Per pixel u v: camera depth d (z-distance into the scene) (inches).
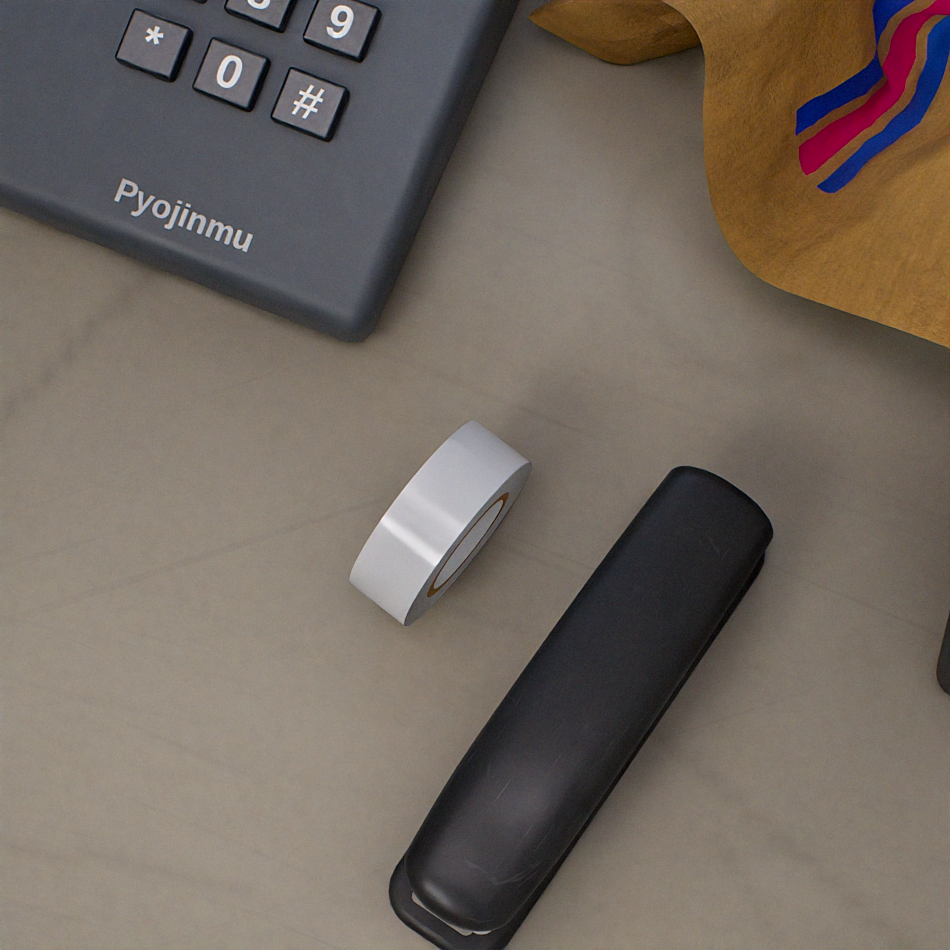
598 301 26.02
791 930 25.19
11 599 25.55
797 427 25.87
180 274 25.50
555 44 26.39
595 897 25.21
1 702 25.41
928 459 25.84
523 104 26.30
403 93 24.75
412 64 24.72
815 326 26.01
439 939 24.84
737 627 25.58
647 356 25.95
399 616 24.24
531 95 26.31
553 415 25.85
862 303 24.19
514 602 25.59
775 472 25.80
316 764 25.36
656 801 25.34
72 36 24.95
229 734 25.39
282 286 25.01
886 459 25.83
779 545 25.70
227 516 25.68
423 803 25.32
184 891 25.18
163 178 25.00
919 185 24.28
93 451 25.76
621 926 25.17
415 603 24.08
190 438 25.78
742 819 25.33
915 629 25.60
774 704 25.48
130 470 25.73
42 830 25.24
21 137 25.08
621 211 26.15
